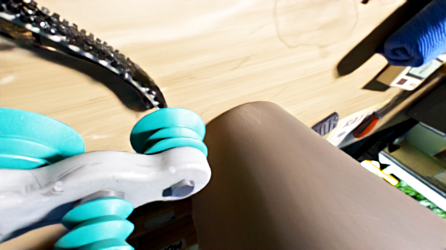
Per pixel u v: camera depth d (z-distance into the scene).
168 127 0.065
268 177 0.143
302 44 0.183
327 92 0.273
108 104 0.143
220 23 0.134
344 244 0.107
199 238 0.168
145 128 0.067
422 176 3.985
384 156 4.435
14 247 0.222
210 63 0.155
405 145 4.655
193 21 0.126
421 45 0.191
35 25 0.086
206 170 0.062
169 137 0.065
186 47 0.136
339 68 0.241
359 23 0.196
